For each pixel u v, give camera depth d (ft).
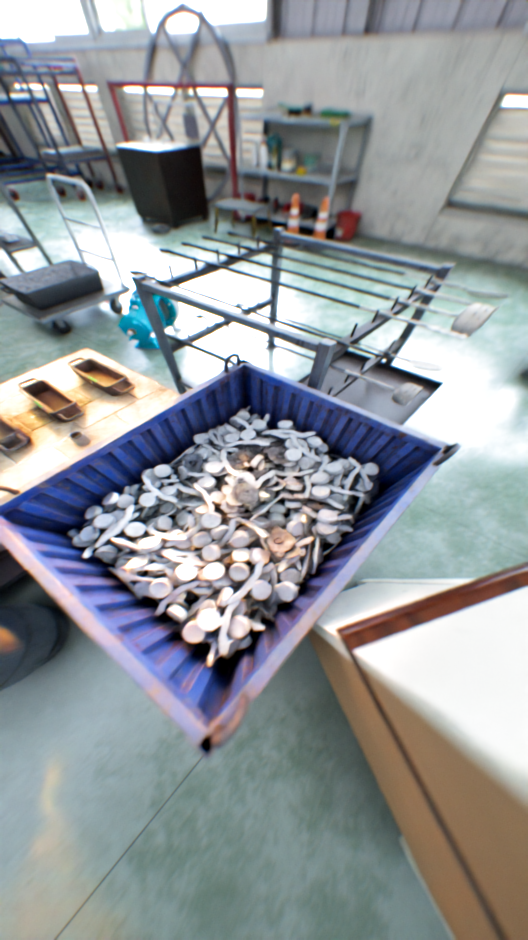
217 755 2.750
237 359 3.151
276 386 3.277
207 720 1.545
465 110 7.582
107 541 2.794
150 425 2.829
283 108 9.570
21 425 2.967
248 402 4.066
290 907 2.251
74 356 3.679
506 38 6.516
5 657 2.415
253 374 3.306
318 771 2.685
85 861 2.385
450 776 0.747
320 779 2.655
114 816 2.528
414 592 2.003
